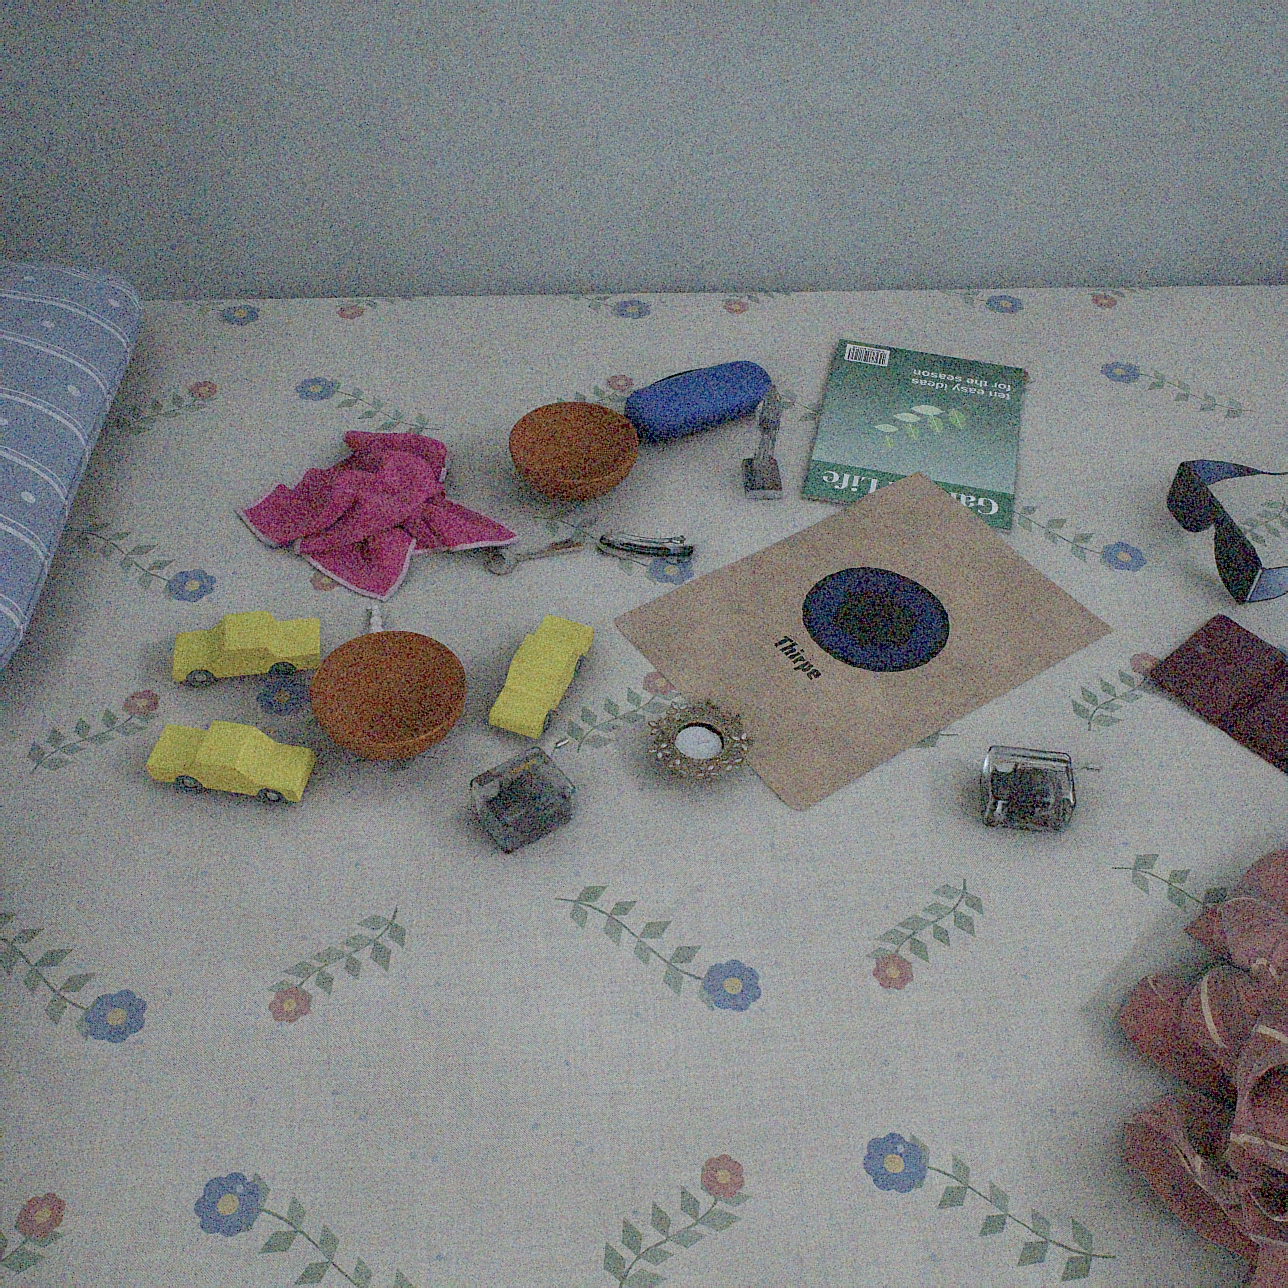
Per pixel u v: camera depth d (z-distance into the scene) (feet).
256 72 4.954
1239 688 4.048
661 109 5.177
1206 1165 2.948
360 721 3.820
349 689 3.842
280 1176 3.015
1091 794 3.794
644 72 5.075
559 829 3.650
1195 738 3.942
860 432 4.793
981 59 5.148
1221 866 3.649
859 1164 3.103
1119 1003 3.376
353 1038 3.246
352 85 5.016
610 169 5.323
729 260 5.638
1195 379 5.104
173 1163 3.019
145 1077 3.142
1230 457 4.804
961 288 5.822
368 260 5.500
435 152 5.217
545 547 4.373
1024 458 4.759
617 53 5.018
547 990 3.347
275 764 3.655
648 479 4.609
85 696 3.893
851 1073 3.247
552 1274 2.925
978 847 3.664
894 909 3.529
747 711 3.937
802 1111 3.186
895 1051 3.279
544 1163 3.080
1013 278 5.809
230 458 4.604
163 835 3.592
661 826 3.676
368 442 4.504
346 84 5.011
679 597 4.234
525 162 5.275
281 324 5.117
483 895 3.512
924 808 3.741
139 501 4.444
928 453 4.730
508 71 5.029
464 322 5.173
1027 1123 3.174
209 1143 3.050
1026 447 4.802
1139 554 4.460
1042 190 5.540
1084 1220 3.025
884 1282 2.941
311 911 3.461
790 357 5.112
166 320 5.106
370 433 4.538
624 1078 3.220
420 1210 2.993
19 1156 3.015
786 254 5.641
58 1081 3.128
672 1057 3.260
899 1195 3.059
